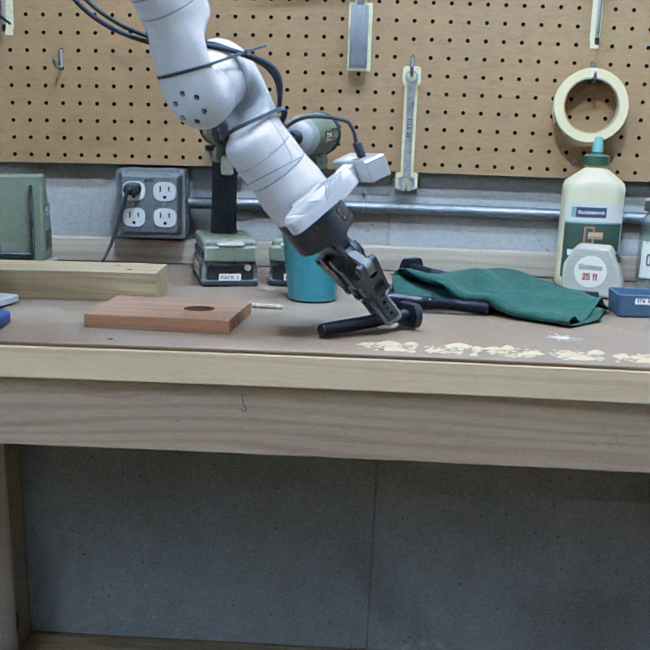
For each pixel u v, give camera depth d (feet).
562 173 6.365
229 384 4.833
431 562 7.352
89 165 6.612
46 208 6.327
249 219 6.660
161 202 6.456
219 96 4.457
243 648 7.553
